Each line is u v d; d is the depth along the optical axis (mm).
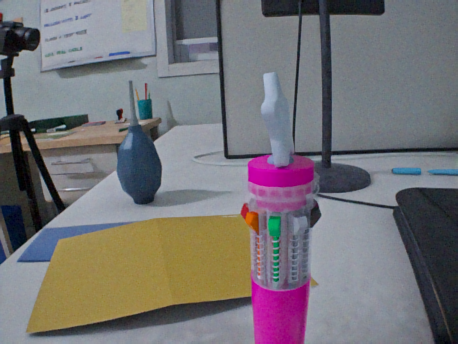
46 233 308
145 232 288
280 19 520
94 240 283
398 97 550
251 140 579
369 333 166
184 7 1652
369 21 515
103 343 168
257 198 108
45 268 247
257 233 108
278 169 98
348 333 169
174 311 199
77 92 1694
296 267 108
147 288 206
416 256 226
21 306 194
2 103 1711
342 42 527
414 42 521
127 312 183
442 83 539
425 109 554
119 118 1492
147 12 1566
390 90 547
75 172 1182
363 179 409
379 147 576
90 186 1196
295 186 98
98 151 1158
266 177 99
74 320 177
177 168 546
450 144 570
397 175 445
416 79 539
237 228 306
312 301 202
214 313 196
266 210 107
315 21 519
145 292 202
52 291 208
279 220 99
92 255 256
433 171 433
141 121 1492
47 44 1608
